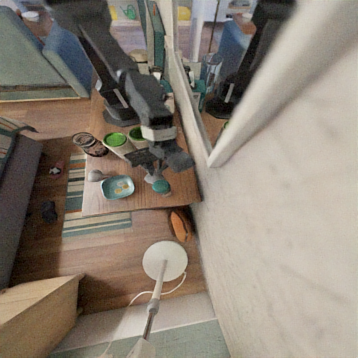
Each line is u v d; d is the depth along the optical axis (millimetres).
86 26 214
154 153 294
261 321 226
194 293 999
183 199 479
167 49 478
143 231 1156
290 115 106
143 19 1531
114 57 214
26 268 1018
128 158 271
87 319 880
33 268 1020
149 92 217
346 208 82
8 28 1039
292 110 104
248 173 181
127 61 219
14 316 574
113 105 542
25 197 1091
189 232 808
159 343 666
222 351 595
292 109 104
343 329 97
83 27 213
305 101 94
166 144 265
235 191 231
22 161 1120
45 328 678
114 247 1098
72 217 1170
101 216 1184
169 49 462
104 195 448
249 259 226
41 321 666
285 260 143
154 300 570
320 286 110
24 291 787
